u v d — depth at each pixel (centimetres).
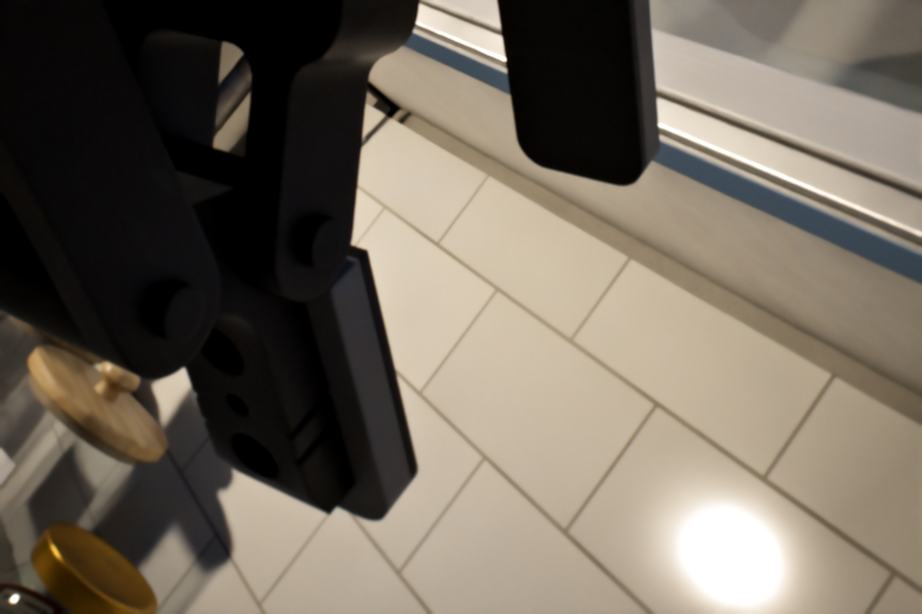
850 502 48.2
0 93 8.3
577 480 58.3
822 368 53.2
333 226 11.6
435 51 49.2
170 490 79.7
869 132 29.6
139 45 12.0
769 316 58.1
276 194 11.1
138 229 9.6
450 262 75.5
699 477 53.8
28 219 9.0
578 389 62.0
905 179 28.0
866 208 28.6
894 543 45.8
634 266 64.9
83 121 9.0
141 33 12.0
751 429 53.6
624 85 17.9
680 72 35.8
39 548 61.8
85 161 9.1
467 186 79.3
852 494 48.3
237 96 103.9
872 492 47.8
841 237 30.7
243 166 11.9
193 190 11.2
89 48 9.0
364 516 14.1
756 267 49.8
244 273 11.5
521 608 55.6
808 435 51.5
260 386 12.4
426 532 62.6
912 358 44.2
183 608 71.3
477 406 66.0
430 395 69.1
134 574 65.4
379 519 13.9
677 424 56.5
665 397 58.0
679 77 35.7
